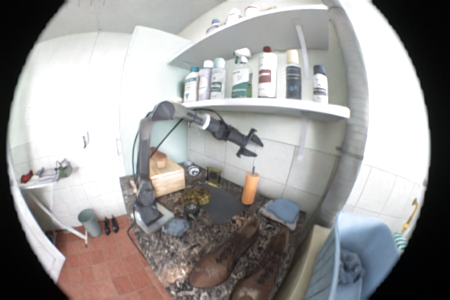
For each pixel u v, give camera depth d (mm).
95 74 656
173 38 664
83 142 711
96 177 900
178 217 428
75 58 363
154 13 543
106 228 823
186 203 493
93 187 867
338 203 268
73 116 588
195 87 650
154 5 434
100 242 626
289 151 496
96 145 875
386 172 141
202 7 578
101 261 422
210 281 172
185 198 517
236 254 238
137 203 334
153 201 368
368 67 136
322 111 199
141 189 314
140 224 330
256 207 518
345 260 98
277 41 349
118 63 814
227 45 458
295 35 267
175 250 277
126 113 618
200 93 598
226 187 689
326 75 308
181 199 546
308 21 163
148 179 343
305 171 450
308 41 268
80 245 399
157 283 496
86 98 666
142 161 320
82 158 747
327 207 310
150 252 244
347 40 130
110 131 984
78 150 698
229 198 585
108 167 1019
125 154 667
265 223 414
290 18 187
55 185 416
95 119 814
